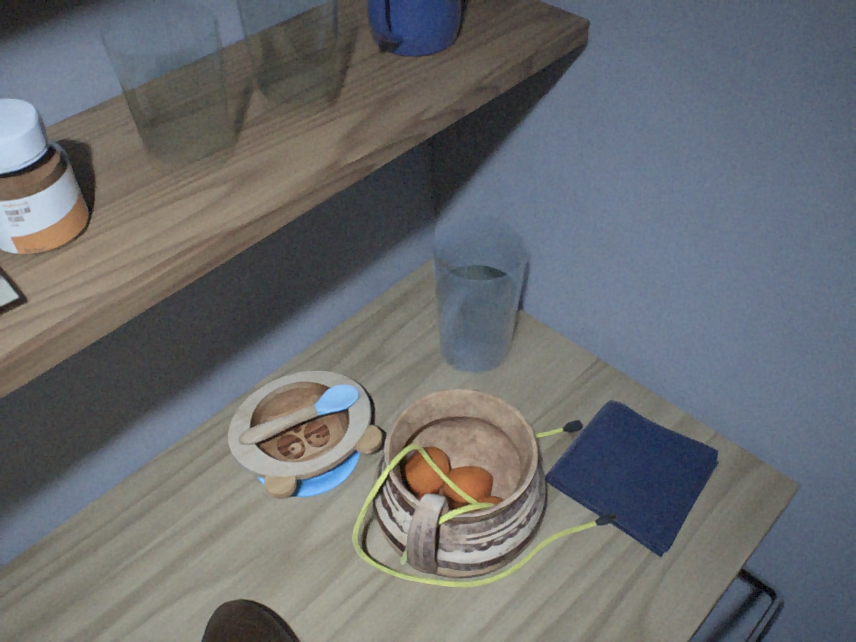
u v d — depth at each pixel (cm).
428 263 112.2
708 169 76.2
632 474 87.5
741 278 80.4
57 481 83.6
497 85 68.6
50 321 48.5
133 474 89.0
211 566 81.5
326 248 97.1
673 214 82.0
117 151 60.5
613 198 86.5
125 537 83.7
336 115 63.7
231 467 89.5
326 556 82.2
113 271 51.4
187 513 85.6
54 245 52.1
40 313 48.9
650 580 80.3
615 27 74.9
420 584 80.1
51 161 50.7
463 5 76.5
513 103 89.3
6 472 77.9
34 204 49.7
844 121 64.8
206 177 58.2
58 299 49.7
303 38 72.3
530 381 97.7
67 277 51.1
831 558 93.1
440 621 77.5
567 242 95.4
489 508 70.3
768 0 63.8
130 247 53.0
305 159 59.7
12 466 78.1
